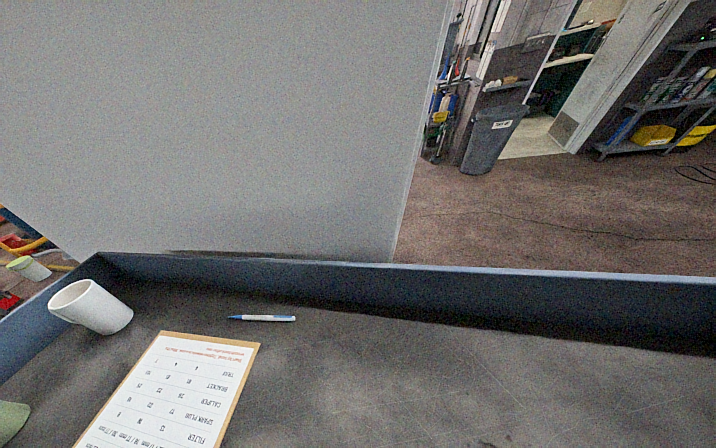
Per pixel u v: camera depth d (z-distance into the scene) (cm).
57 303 36.9
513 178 281.3
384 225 34.2
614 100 248.0
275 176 32.7
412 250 227.2
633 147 252.7
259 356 31.9
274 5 19.7
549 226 211.0
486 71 258.2
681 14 199.8
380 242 37.0
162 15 22.2
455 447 20.8
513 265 188.4
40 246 452.6
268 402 27.2
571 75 362.9
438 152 356.7
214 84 25.7
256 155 31.0
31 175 48.0
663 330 23.2
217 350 33.8
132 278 54.7
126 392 31.9
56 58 28.1
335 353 29.8
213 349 34.1
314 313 35.3
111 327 40.5
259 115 26.9
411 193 308.1
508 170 297.3
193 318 40.2
